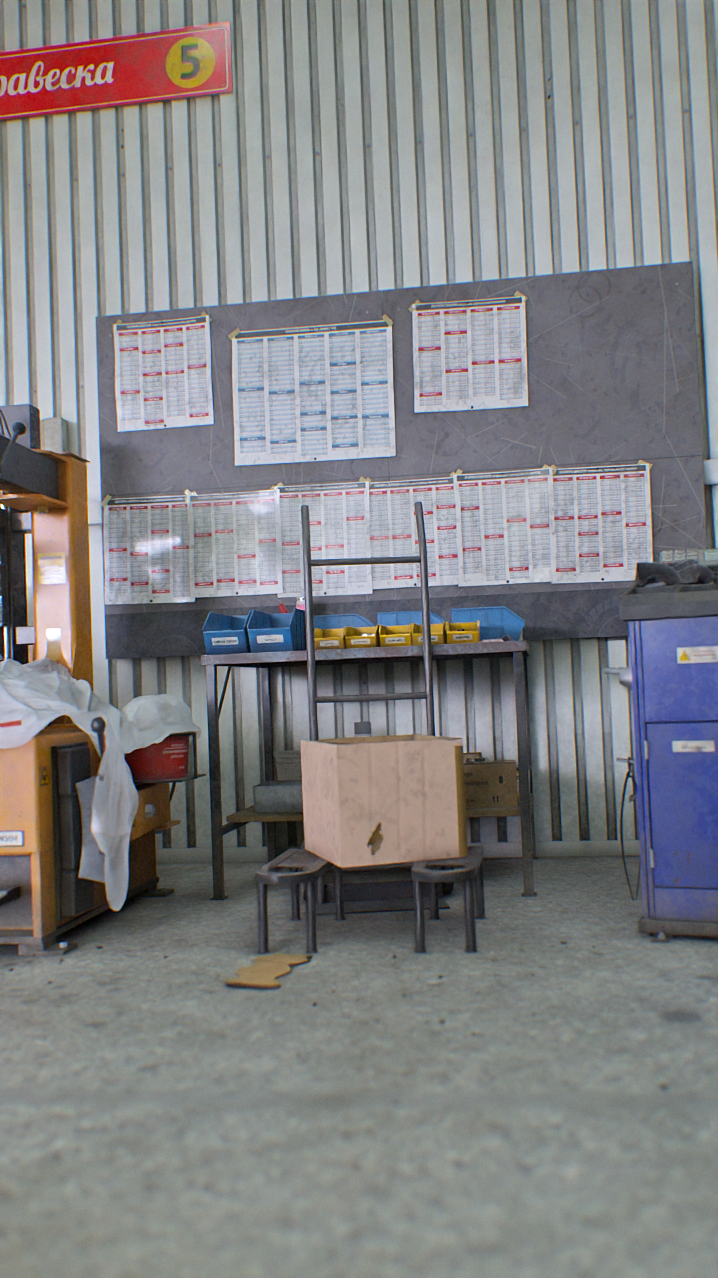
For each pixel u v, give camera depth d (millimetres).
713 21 4305
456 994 2434
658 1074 1897
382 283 4459
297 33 4550
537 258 4369
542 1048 2055
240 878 4058
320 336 4406
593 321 4249
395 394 4355
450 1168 1562
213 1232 1404
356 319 4390
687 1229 1364
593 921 3108
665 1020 2192
